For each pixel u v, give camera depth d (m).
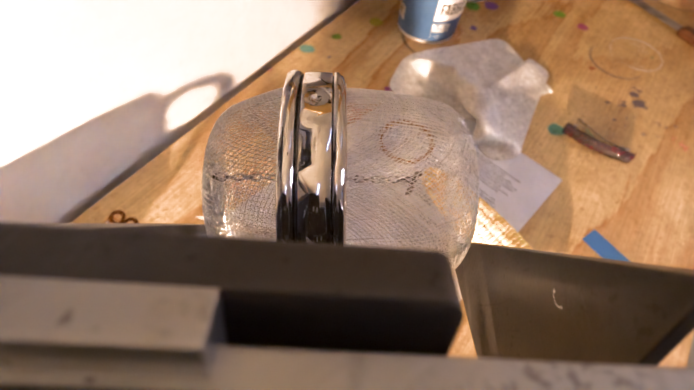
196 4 0.466
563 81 0.650
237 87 0.601
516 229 0.494
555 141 0.579
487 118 0.543
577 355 0.081
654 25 0.756
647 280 0.065
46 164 0.415
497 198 0.516
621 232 0.506
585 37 0.718
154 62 0.459
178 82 0.503
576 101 0.627
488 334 0.122
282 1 0.585
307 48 0.641
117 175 0.499
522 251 0.105
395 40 0.670
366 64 0.632
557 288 0.089
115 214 0.462
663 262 0.488
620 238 0.501
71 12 0.361
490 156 0.549
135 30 0.420
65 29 0.364
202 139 0.529
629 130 0.603
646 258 0.489
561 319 0.087
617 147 0.583
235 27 0.535
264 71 0.634
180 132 0.551
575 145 0.578
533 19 0.734
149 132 0.506
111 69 0.421
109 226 0.082
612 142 0.587
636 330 0.067
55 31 0.358
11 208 0.408
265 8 0.564
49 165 0.418
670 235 0.510
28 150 0.393
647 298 0.065
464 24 0.709
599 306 0.076
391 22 0.695
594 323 0.077
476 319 0.131
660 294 0.063
